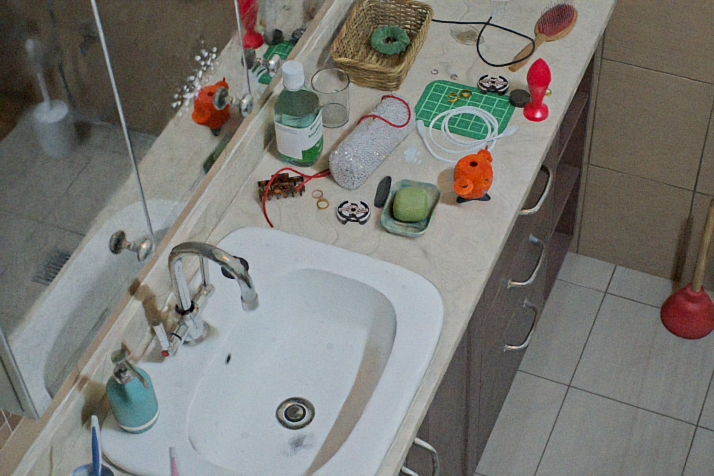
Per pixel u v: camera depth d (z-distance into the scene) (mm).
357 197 2370
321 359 2276
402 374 2083
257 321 2237
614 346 3181
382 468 1995
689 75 2815
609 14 2695
